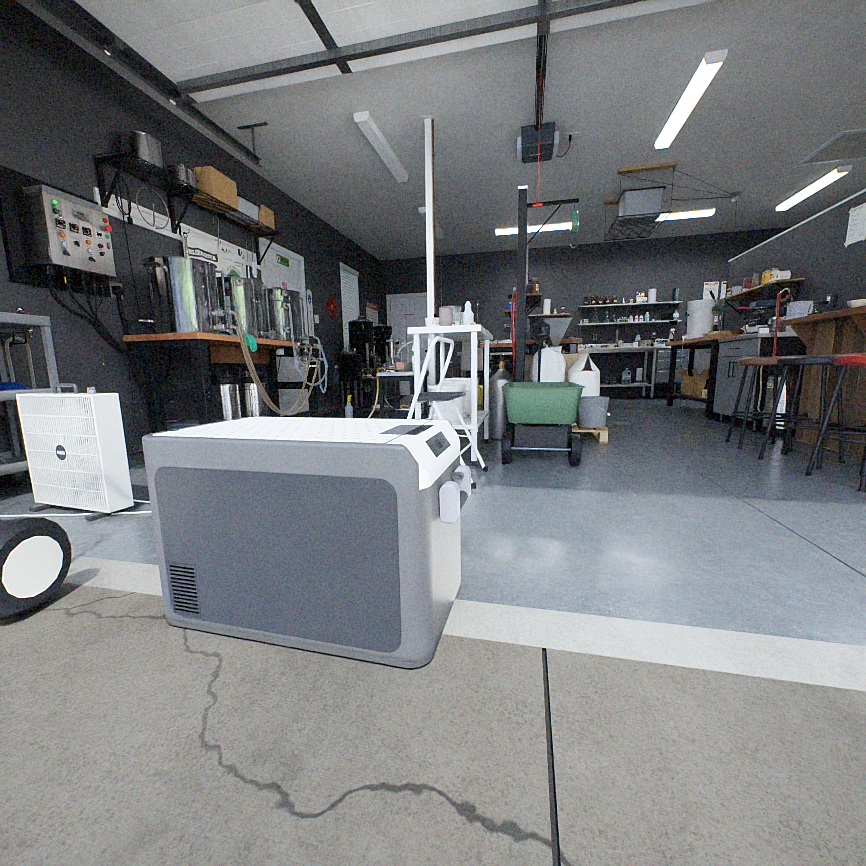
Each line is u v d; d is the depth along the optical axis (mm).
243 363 4447
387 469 780
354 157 4300
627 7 2223
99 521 1727
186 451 900
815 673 819
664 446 3085
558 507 1800
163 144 3425
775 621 984
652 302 7209
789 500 1839
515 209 5804
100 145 2925
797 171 4792
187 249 3600
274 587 895
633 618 1005
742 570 1228
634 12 2254
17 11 2440
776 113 3665
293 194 5180
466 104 3464
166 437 915
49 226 2406
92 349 2901
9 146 2416
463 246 7540
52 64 2623
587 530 1545
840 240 3493
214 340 3058
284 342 3866
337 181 4843
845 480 2130
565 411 2405
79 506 1818
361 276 7524
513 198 5422
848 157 4474
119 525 1678
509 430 3052
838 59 3021
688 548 1380
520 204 3106
